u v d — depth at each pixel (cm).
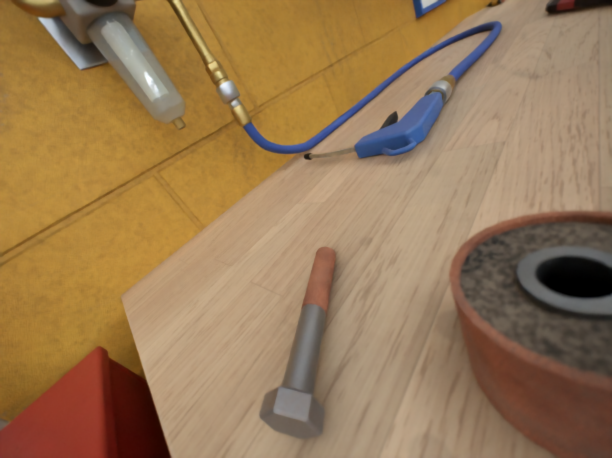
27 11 20.6
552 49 26.8
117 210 29.0
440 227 13.3
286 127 45.0
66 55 25.4
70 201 26.2
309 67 47.9
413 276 11.6
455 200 14.5
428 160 20.0
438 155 19.9
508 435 6.3
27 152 24.0
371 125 37.4
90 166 27.2
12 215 23.6
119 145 28.8
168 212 32.7
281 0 42.7
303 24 46.3
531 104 19.4
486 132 19.2
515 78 25.2
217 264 23.4
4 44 22.7
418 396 7.8
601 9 29.7
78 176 26.6
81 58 25.9
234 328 14.8
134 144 29.7
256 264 19.8
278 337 12.6
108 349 29.2
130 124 29.4
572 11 35.0
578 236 5.7
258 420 9.7
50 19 24.2
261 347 12.6
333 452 7.7
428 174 18.3
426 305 10.2
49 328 25.7
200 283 21.8
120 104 28.6
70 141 26.0
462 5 103.4
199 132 34.8
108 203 28.4
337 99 54.0
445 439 6.8
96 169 27.5
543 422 5.1
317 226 20.0
